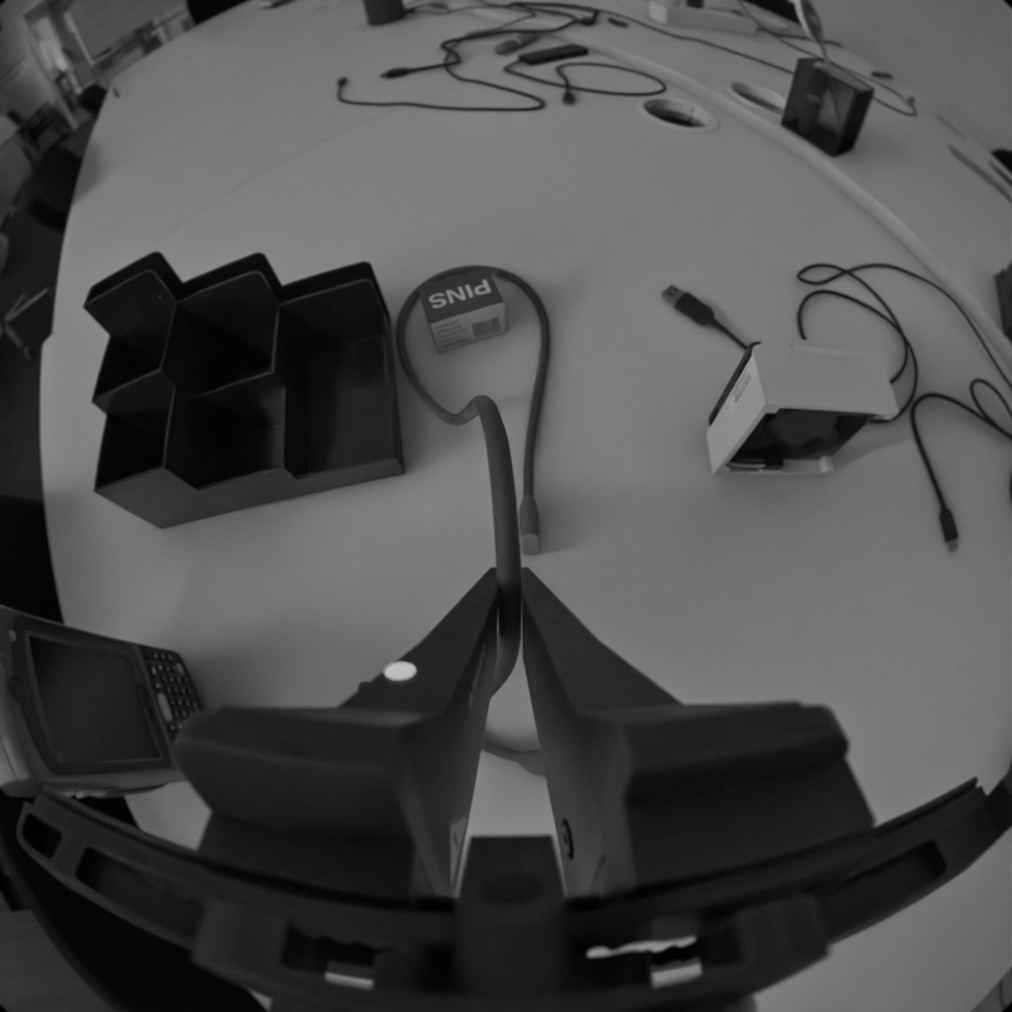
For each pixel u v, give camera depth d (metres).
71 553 0.290
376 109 0.466
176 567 0.281
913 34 0.717
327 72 0.546
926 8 0.517
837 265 0.333
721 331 0.308
